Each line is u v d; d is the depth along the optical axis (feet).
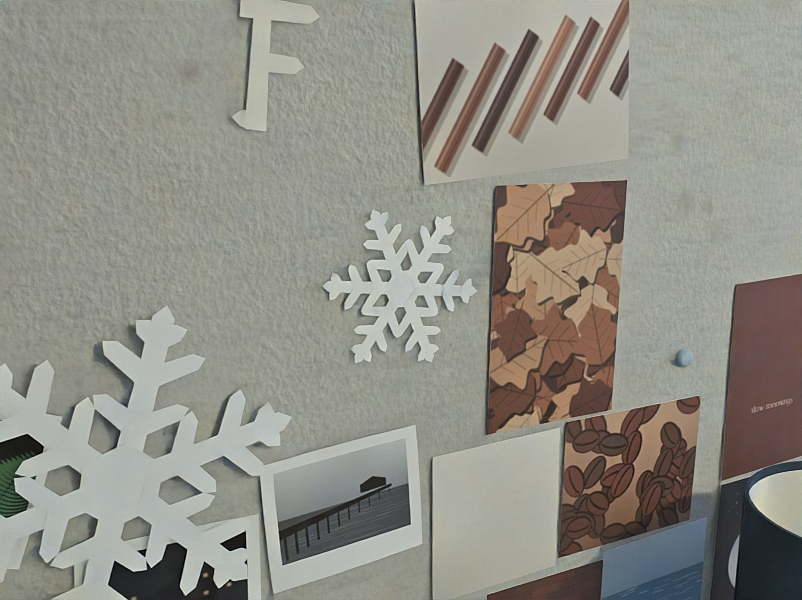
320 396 1.617
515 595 1.942
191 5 1.368
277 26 1.439
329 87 1.503
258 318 1.528
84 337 1.395
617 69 1.779
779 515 2.089
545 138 1.730
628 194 1.868
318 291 1.572
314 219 1.540
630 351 1.964
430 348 1.702
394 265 1.628
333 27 1.485
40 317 1.357
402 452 1.721
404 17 1.542
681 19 1.839
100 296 1.393
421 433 1.740
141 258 1.412
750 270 2.096
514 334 1.792
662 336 2.002
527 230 1.754
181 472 1.506
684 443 2.102
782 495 2.077
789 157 2.081
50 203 1.330
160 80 1.369
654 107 1.853
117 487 1.457
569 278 1.831
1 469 1.370
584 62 1.737
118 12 1.320
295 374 1.584
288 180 1.502
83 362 1.402
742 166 2.012
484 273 1.734
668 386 2.044
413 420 1.725
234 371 1.527
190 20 1.372
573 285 1.839
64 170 1.330
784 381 2.233
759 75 1.979
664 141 1.885
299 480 1.625
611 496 2.021
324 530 1.673
